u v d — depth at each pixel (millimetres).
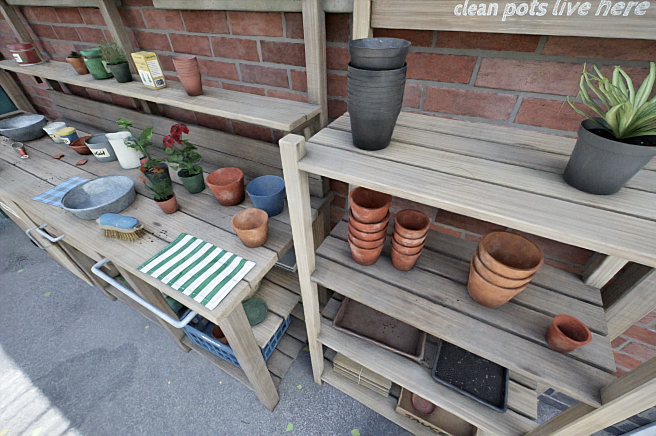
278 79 963
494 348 641
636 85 565
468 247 882
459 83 714
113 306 1713
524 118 689
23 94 2030
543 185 486
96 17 1225
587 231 397
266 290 1181
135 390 1355
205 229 942
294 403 1299
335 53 819
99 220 890
